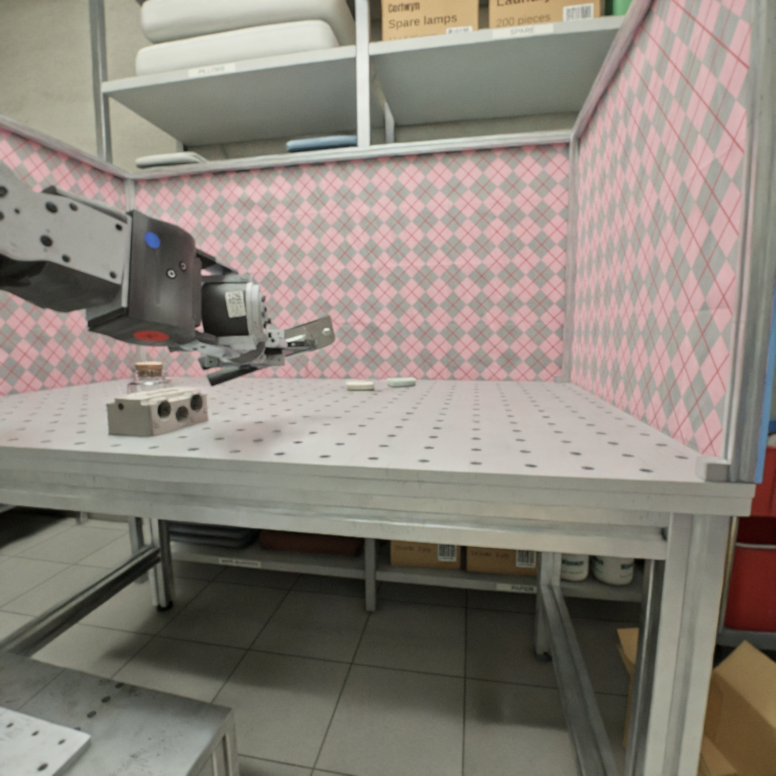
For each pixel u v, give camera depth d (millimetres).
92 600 1120
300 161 1159
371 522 447
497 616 1361
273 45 1242
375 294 1183
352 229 1171
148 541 1360
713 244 436
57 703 475
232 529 1537
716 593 392
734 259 399
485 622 1333
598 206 864
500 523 433
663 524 393
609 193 791
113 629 1301
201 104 1419
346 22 1300
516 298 1115
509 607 1405
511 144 1063
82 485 512
